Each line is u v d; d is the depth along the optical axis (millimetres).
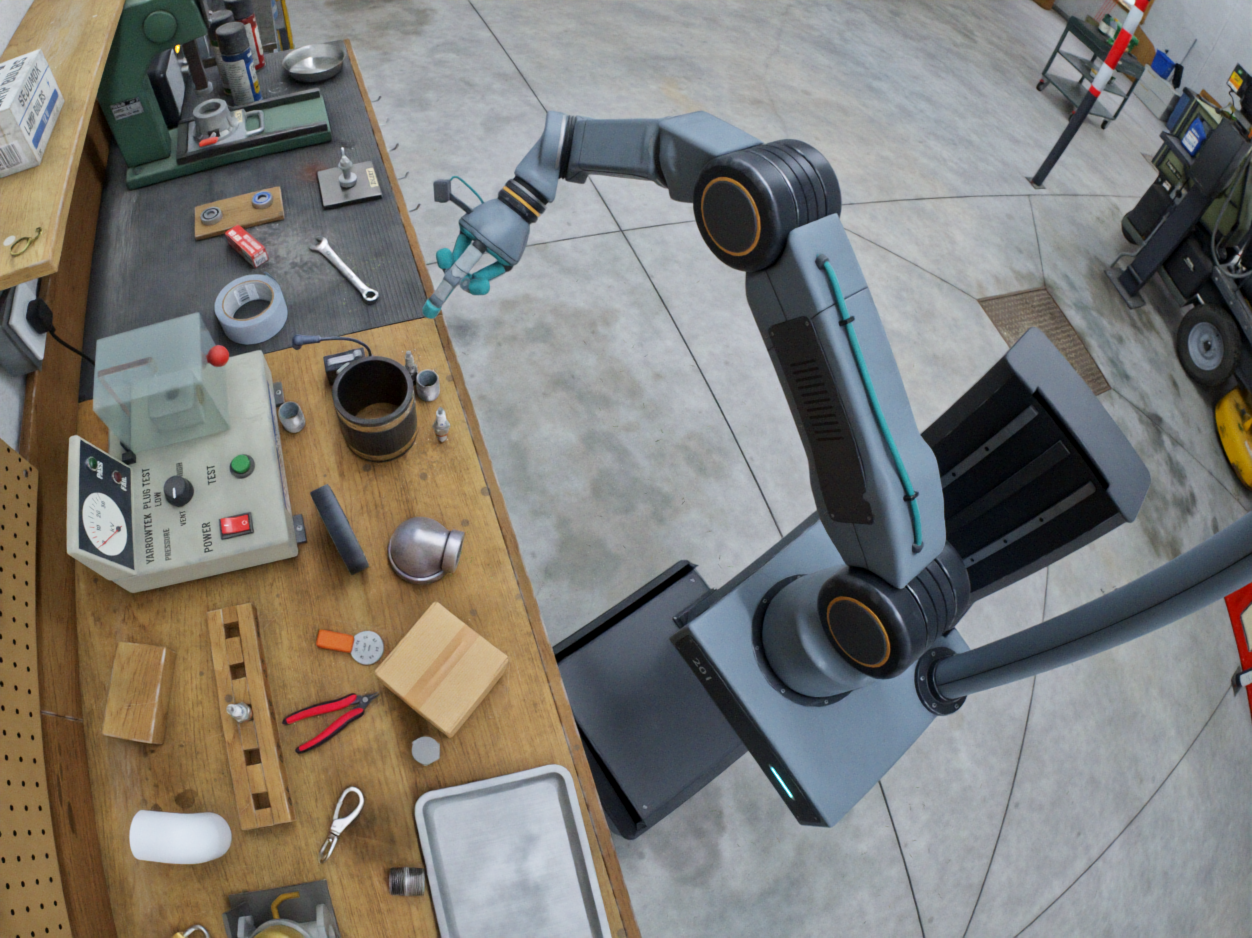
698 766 1254
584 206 2420
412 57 2992
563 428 1945
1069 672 1508
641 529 1790
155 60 1169
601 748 1280
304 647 764
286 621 779
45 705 633
